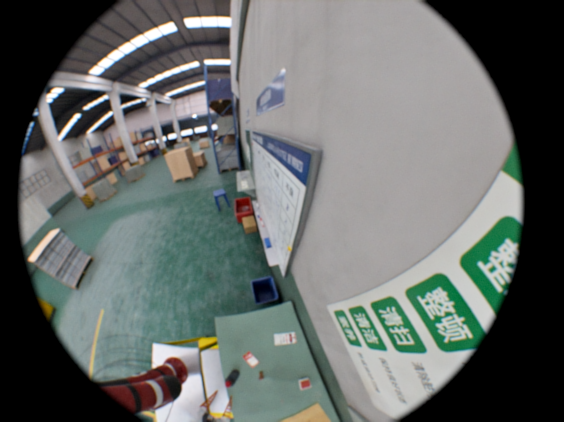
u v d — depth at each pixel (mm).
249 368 315
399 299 88
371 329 119
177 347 318
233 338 471
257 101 767
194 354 316
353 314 178
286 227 568
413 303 65
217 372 415
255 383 234
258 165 1101
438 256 51
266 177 833
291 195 443
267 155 697
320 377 240
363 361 98
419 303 57
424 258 68
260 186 1190
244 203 2989
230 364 323
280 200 594
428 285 54
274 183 651
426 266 64
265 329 537
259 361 358
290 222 502
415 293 68
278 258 898
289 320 586
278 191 602
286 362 351
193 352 325
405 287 85
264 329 537
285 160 438
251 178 2214
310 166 279
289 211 493
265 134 641
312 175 285
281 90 355
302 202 365
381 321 105
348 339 172
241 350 410
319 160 263
